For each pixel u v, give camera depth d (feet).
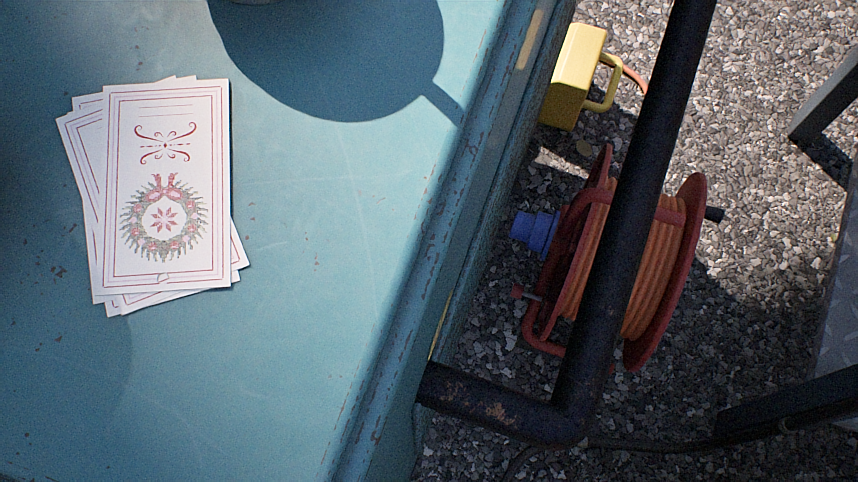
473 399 1.624
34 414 1.029
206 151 1.125
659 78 1.839
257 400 1.033
